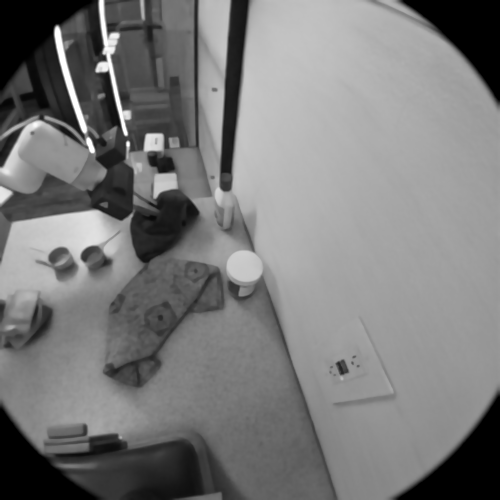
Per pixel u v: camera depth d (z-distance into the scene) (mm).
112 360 419
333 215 298
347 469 334
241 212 723
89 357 456
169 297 512
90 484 136
